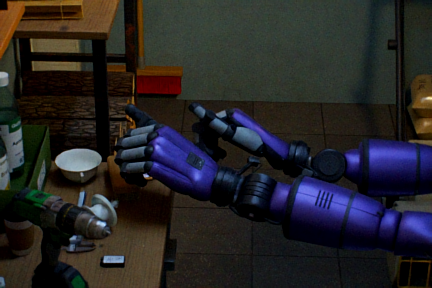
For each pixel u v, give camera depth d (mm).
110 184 2575
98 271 2267
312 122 4691
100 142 2679
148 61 4791
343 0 4624
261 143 2556
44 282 2156
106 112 2639
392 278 3614
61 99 3136
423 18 4650
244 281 3676
